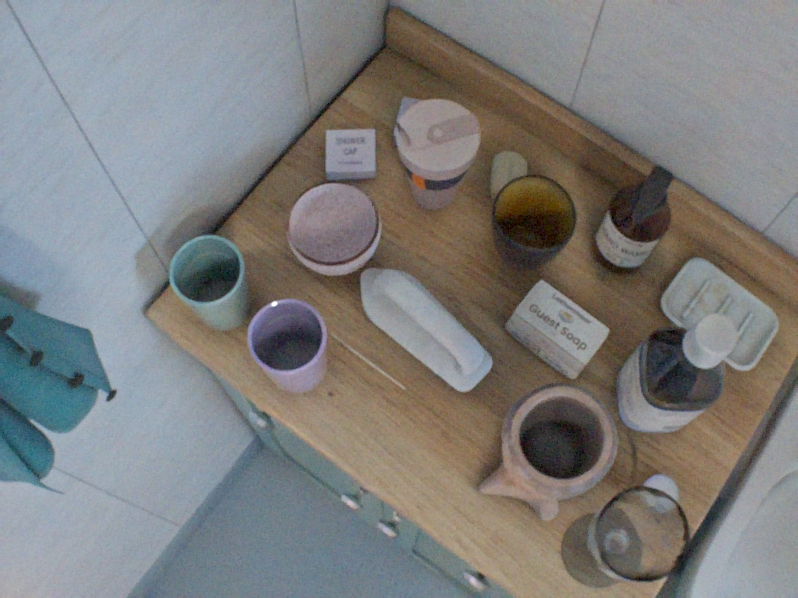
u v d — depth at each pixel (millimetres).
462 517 829
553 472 714
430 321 811
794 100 695
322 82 964
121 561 1359
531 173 963
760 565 936
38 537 1017
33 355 525
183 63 711
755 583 929
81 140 654
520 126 980
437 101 850
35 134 601
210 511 1644
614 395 872
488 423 862
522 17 850
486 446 854
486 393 873
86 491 1070
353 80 1033
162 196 815
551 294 875
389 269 882
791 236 843
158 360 1032
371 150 952
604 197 952
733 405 867
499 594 1213
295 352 882
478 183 958
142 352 980
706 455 849
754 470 863
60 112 611
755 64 694
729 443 853
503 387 875
